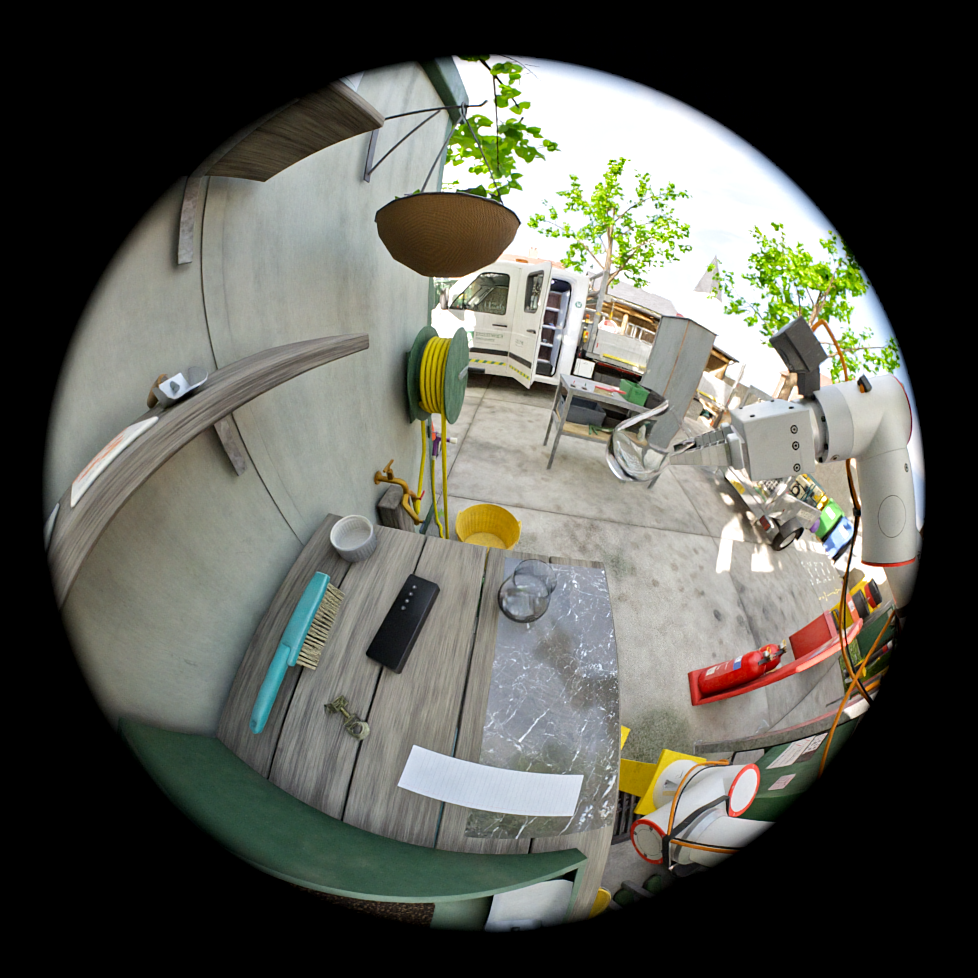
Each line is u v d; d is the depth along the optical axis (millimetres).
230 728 116
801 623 794
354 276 367
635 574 1399
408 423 958
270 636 266
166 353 84
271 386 129
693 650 945
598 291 2442
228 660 198
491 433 2651
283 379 138
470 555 458
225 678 177
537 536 1603
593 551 1535
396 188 286
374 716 223
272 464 326
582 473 2238
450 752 200
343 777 137
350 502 627
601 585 423
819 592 958
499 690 276
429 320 875
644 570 1424
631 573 1405
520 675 295
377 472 755
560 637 344
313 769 131
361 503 692
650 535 1683
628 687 849
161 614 99
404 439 951
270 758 115
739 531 1798
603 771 166
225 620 215
